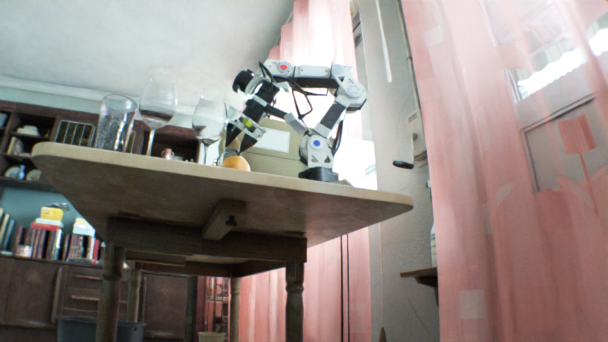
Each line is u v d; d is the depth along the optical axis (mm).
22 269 2364
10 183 2756
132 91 3498
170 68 3163
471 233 756
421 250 1114
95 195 718
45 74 3097
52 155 504
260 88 911
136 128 3273
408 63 1314
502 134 611
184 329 2749
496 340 634
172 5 2414
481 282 706
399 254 1221
